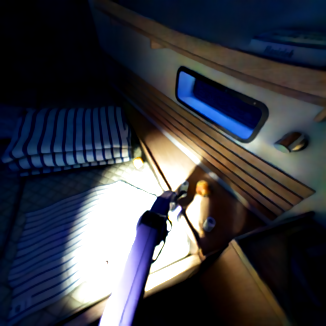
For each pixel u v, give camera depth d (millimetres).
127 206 878
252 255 579
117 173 1037
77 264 708
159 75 1078
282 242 614
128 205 882
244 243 602
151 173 1047
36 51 1591
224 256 686
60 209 862
